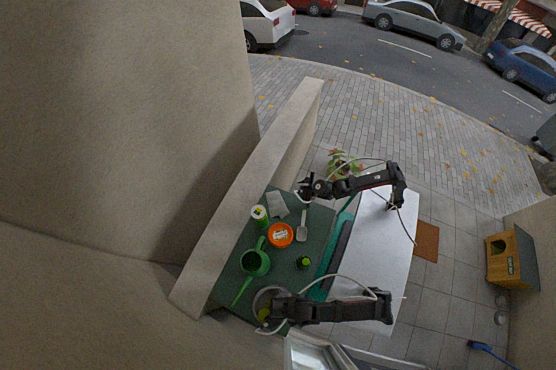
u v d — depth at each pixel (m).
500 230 1.475
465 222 1.600
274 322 0.502
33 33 0.246
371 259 0.829
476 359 0.895
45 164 0.418
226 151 1.687
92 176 0.621
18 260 0.263
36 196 0.406
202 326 0.675
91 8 0.350
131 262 0.891
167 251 1.313
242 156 2.039
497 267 1.154
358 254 0.849
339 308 0.405
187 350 0.449
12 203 0.329
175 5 0.624
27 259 0.293
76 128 0.494
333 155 1.958
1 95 0.235
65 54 0.355
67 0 0.277
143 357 0.314
